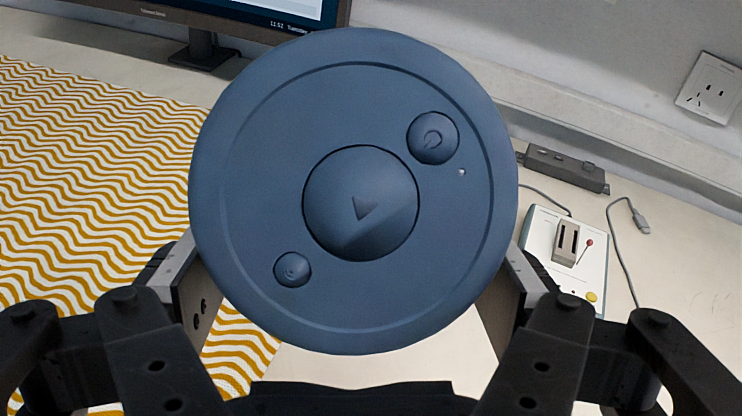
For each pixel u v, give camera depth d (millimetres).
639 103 676
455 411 71
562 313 97
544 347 77
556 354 75
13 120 532
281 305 106
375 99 97
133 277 427
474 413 62
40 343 74
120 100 602
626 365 97
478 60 675
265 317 105
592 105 672
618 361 97
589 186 690
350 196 102
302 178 98
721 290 618
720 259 666
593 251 555
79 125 551
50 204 458
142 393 58
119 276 424
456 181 106
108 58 672
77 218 455
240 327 421
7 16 717
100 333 75
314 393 73
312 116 95
